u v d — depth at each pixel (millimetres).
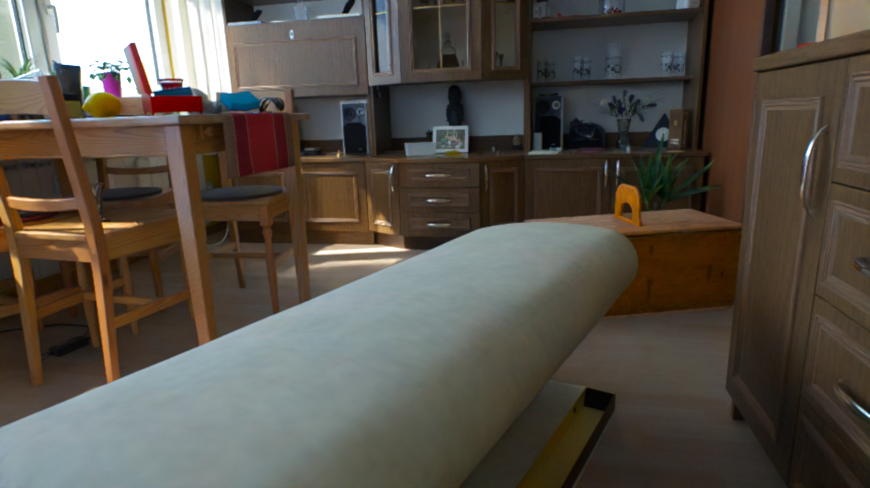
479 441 554
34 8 2505
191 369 581
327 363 563
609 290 967
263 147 1723
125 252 1482
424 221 2896
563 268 907
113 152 1477
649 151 2762
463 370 582
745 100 2194
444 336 633
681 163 2540
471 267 896
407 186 2870
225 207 1934
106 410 504
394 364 565
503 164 2801
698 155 2643
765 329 1051
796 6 1963
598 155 2740
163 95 1547
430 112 3373
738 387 1177
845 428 759
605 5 3027
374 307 726
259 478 397
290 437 442
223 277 2596
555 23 2881
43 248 1466
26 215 1620
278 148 1814
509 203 2860
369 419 477
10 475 428
